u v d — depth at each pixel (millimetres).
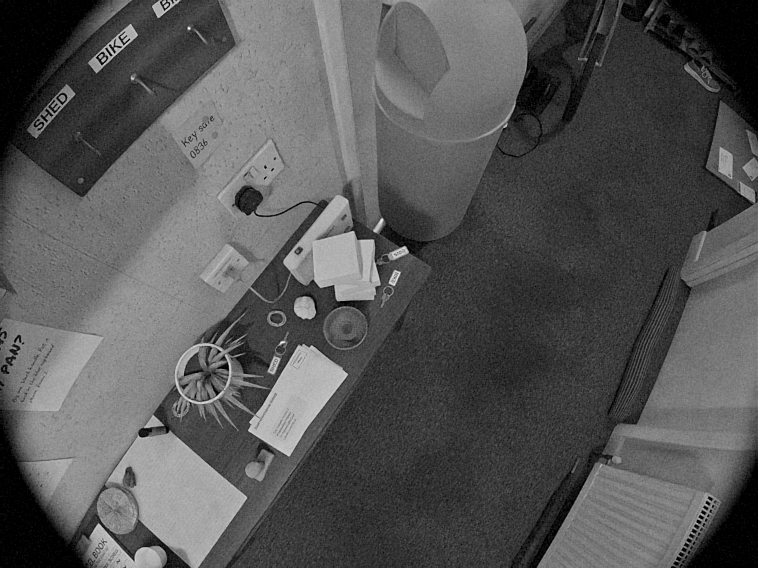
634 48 2174
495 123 1030
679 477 1019
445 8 798
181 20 354
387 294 860
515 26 846
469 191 1417
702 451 992
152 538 706
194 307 721
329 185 939
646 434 1288
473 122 977
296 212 870
